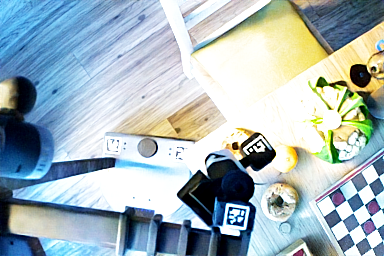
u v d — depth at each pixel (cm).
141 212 162.6
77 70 164.9
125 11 154.2
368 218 85.5
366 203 84.9
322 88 76.4
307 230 90.9
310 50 100.4
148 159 152.0
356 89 80.0
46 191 180.9
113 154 154.4
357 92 80.1
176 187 152.2
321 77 77.3
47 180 89.5
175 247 56.0
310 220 90.2
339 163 78.2
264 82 105.6
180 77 156.7
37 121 174.3
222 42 106.6
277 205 89.7
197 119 159.5
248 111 87.6
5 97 44.0
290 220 91.3
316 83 75.1
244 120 88.3
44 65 167.3
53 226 58.7
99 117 168.0
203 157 92.5
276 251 93.8
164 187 153.2
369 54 76.9
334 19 135.2
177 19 86.4
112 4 154.5
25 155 41.6
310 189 88.5
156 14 151.9
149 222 56.0
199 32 150.2
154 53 156.4
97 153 171.9
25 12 162.8
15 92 43.7
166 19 151.6
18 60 169.1
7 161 41.4
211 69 110.0
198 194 58.4
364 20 131.7
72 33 161.2
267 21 101.5
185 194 60.0
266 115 86.9
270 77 104.8
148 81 159.9
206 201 58.4
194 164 93.4
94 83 164.8
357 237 87.2
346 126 73.5
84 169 116.5
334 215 87.5
